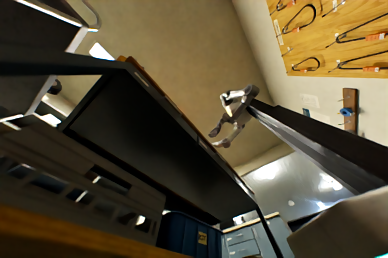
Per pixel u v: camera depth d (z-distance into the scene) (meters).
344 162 0.390
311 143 0.503
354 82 0.992
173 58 2.088
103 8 1.712
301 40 1.152
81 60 0.314
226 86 2.398
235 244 1.988
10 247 0.157
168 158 0.733
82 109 0.548
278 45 1.476
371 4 0.666
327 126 0.494
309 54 1.168
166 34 1.908
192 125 0.800
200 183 0.889
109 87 0.496
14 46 0.202
